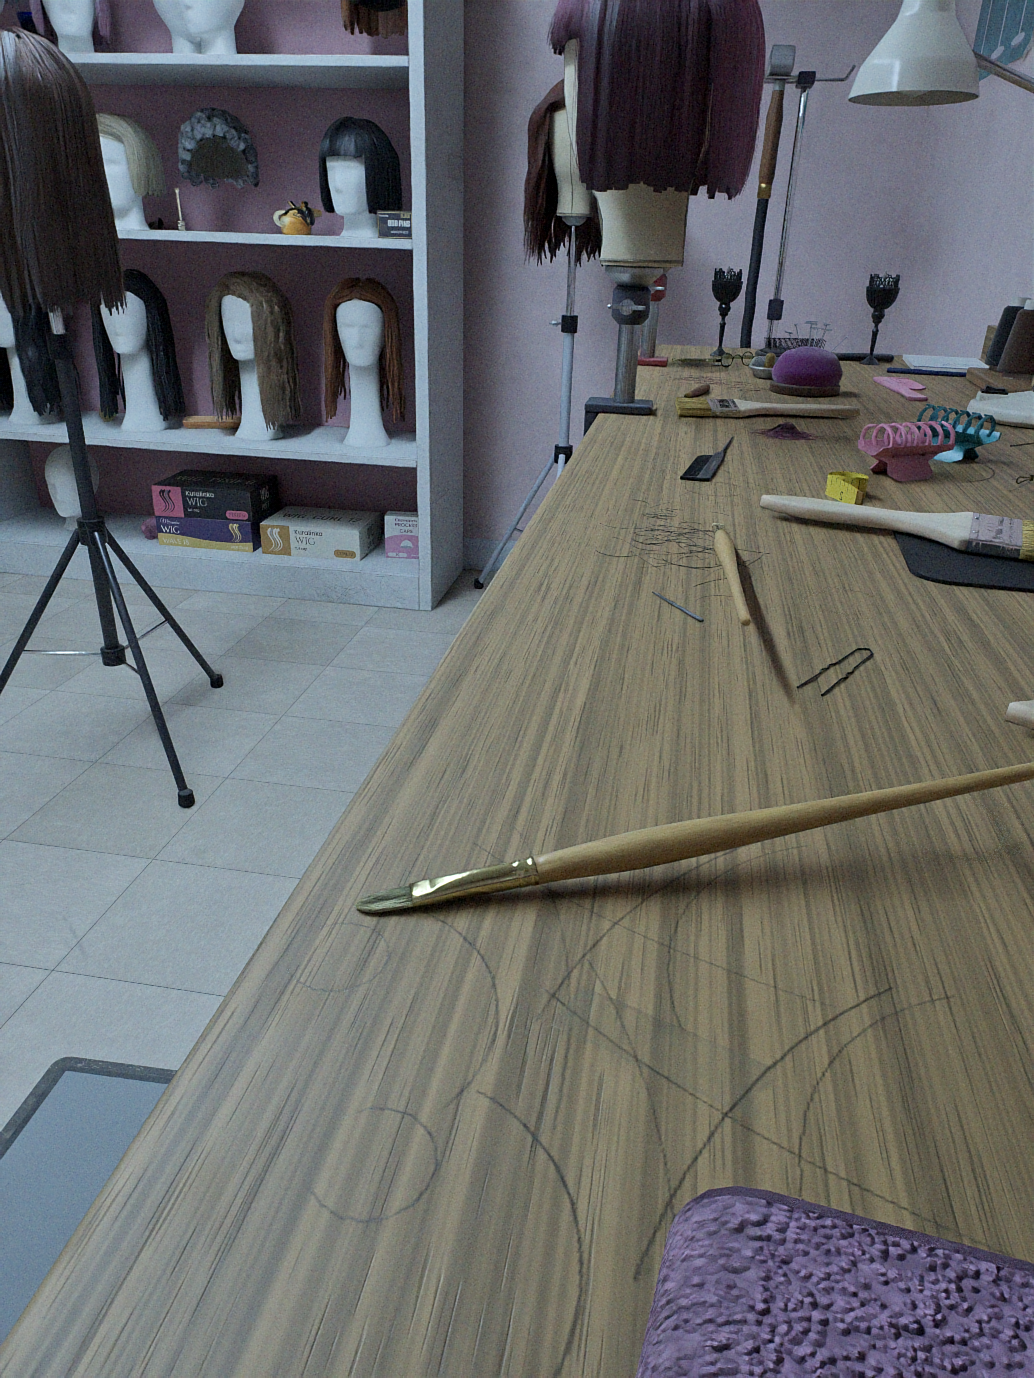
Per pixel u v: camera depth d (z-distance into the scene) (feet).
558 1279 0.622
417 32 7.730
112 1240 0.638
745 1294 0.505
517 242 9.648
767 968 0.894
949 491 2.688
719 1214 0.556
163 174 9.209
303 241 8.546
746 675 1.501
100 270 5.627
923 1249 0.533
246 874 5.746
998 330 4.743
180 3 8.250
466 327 10.074
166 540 10.389
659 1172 0.695
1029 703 1.328
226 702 7.820
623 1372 0.573
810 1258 0.524
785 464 2.958
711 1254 0.533
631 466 2.869
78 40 8.752
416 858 1.035
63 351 5.921
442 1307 0.604
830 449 3.198
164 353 9.886
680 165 3.136
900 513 2.257
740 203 9.171
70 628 9.147
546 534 2.184
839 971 0.894
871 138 8.779
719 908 0.973
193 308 10.345
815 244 9.207
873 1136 0.729
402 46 8.991
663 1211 0.668
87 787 6.581
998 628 1.721
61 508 10.565
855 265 9.223
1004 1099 0.765
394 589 9.809
